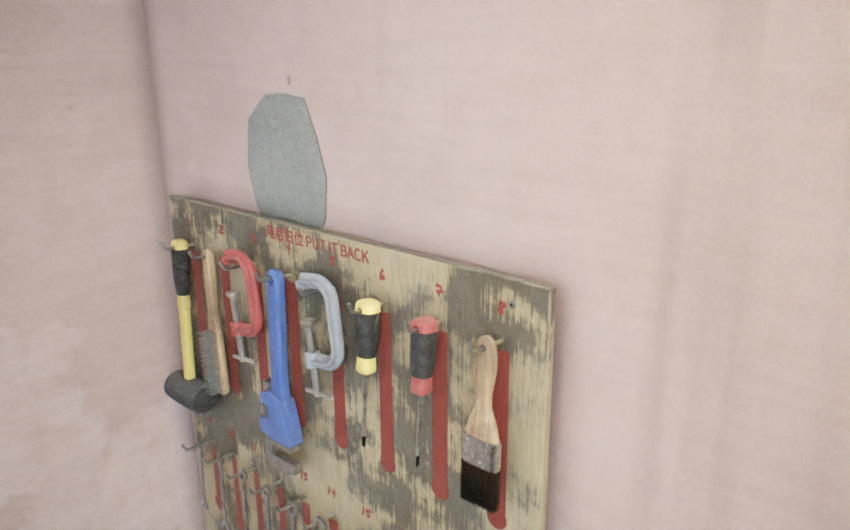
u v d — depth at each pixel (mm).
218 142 1214
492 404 882
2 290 1191
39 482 1299
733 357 705
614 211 754
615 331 786
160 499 1496
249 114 1138
